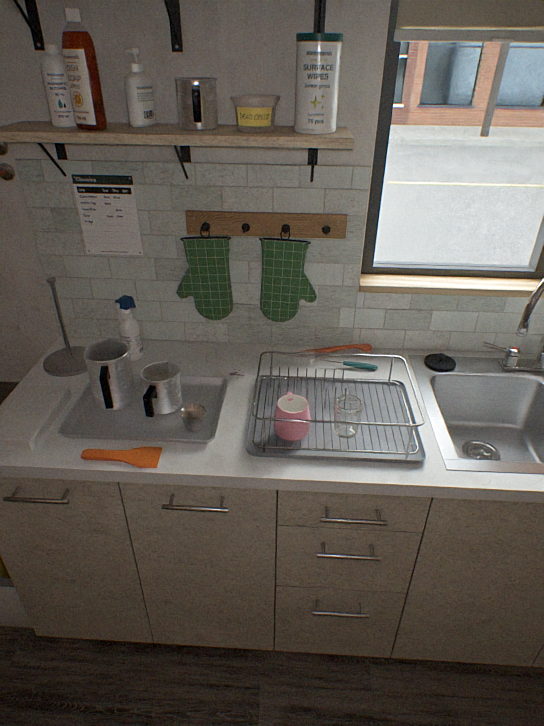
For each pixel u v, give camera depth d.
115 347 1.389
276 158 1.384
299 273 1.494
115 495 1.255
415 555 1.315
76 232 1.523
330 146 1.156
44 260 1.578
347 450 1.211
